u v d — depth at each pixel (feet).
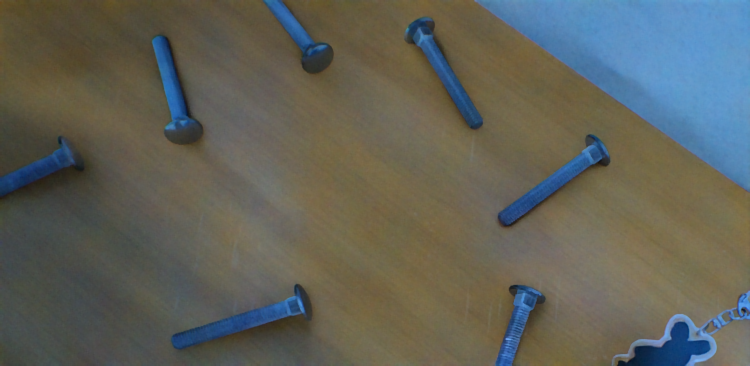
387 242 1.535
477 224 1.556
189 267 1.499
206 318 1.472
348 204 1.554
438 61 1.609
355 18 1.680
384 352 1.471
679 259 1.557
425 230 1.546
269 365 1.452
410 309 1.498
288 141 1.587
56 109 1.581
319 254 1.520
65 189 1.532
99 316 1.462
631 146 1.625
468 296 1.511
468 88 1.644
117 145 1.565
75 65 1.612
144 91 1.603
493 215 1.563
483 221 1.558
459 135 1.611
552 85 1.657
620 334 1.505
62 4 1.652
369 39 1.667
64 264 1.488
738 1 1.330
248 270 1.503
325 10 1.682
